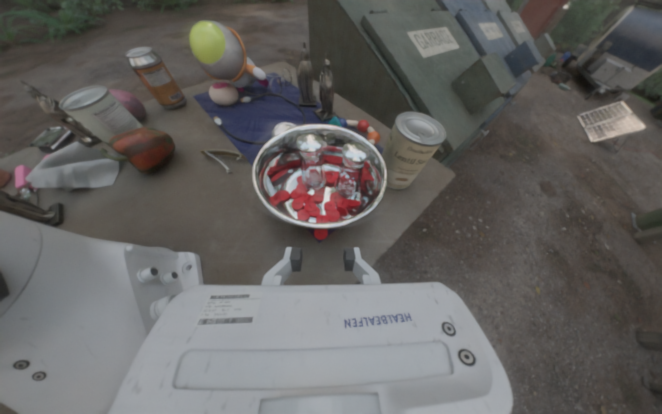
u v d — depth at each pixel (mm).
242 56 356
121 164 314
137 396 61
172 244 250
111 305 134
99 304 128
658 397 888
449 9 700
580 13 5902
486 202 1588
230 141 368
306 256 260
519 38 999
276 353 82
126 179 298
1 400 95
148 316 155
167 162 326
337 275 250
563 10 3079
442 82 512
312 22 536
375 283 126
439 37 561
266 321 92
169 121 387
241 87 431
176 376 70
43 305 100
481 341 85
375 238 284
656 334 991
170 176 310
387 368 80
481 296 1158
